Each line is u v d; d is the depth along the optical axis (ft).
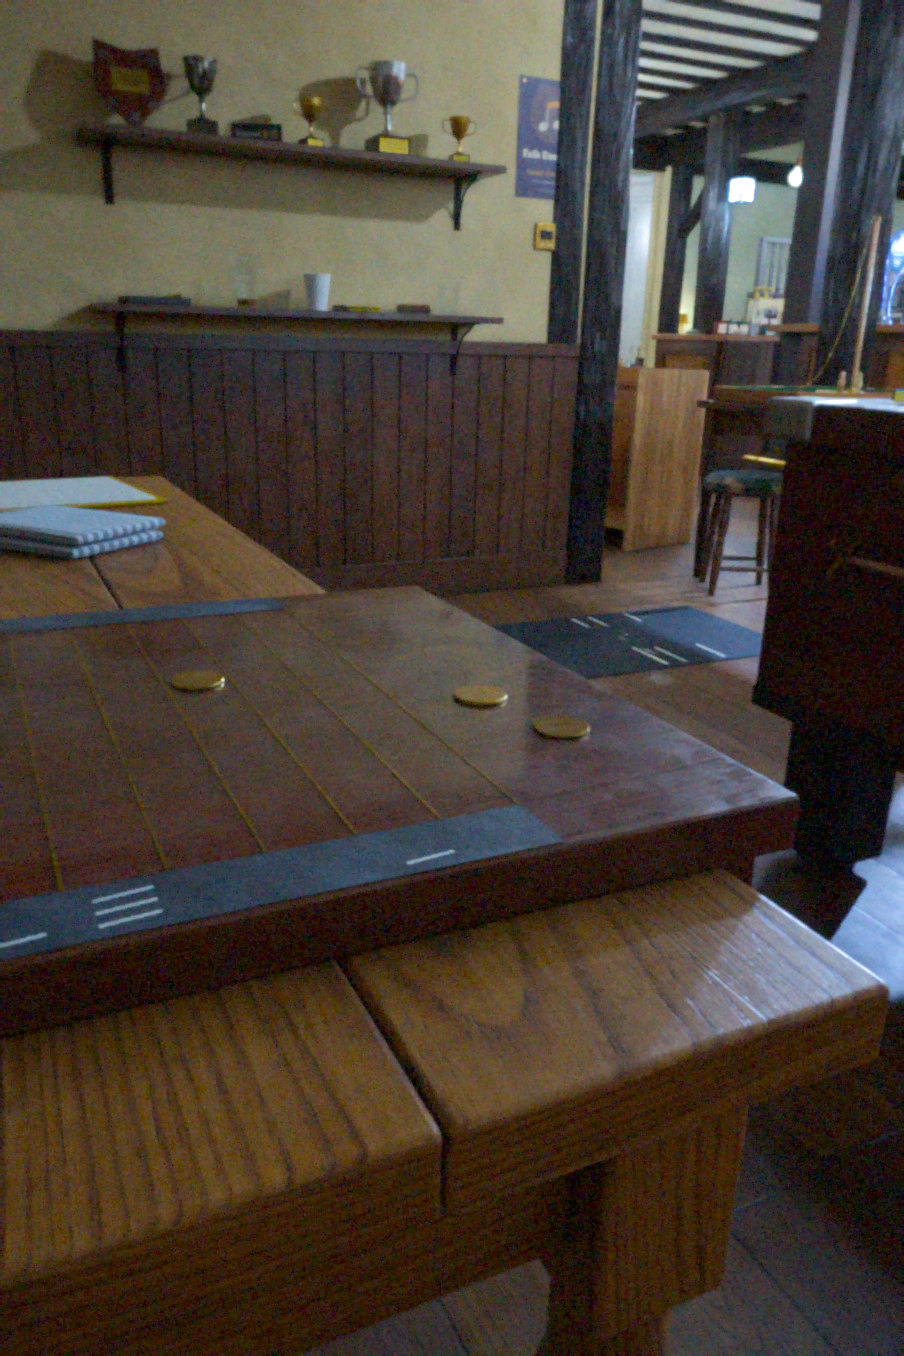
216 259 10.362
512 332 11.996
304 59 10.145
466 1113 0.845
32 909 0.977
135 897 1.002
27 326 9.819
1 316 9.700
